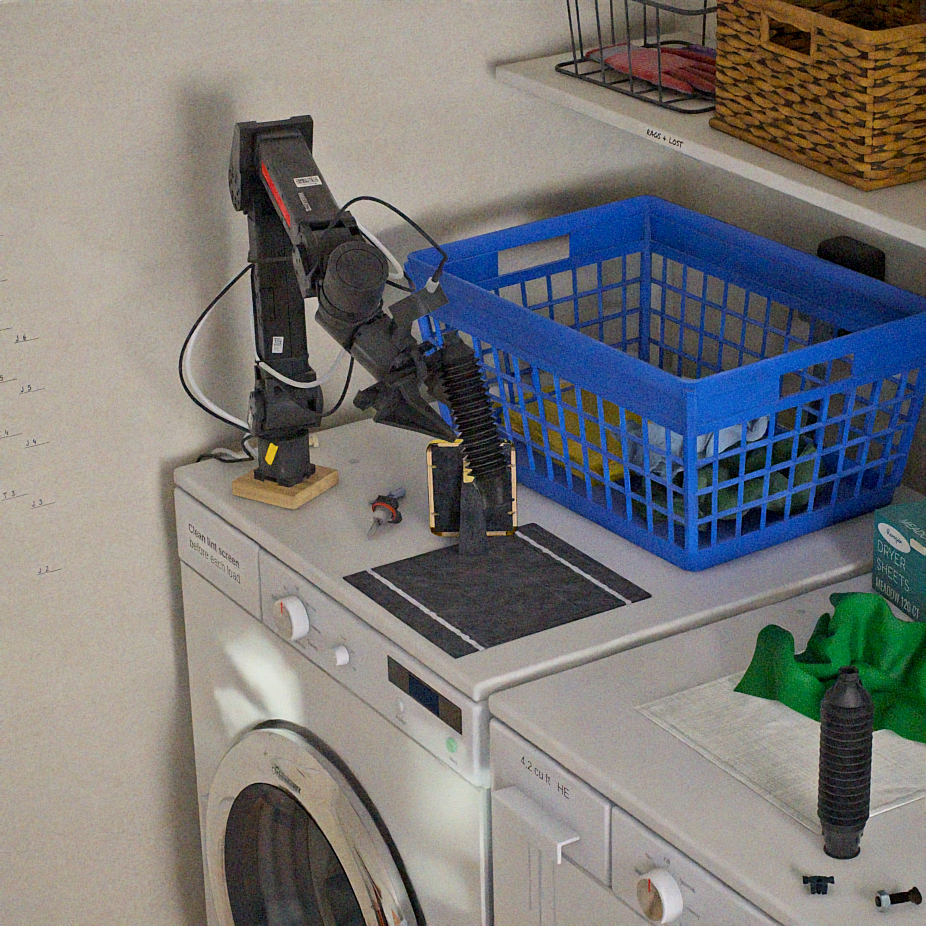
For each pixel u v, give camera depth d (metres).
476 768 2.822
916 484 3.369
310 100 3.308
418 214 3.450
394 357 2.793
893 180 2.908
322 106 3.320
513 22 3.430
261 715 3.267
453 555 3.062
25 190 3.141
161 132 3.212
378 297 2.783
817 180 2.940
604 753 2.648
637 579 3.001
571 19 3.304
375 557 3.068
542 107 3.499
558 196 3.560
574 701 2.746
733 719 2.701
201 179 3.262
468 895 2.912
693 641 2.862
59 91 3.122
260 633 3.212
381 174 3.399
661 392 2.920
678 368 3.452
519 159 3.506
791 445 3.171
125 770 3.492
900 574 2.903
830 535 3.096
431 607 2.943
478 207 3.497
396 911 3.014
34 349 3.217
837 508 3.107
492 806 2.751
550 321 3.045
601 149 3.573
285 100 3.289
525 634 2.879
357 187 3.386
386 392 2.761
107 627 3.404
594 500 3.126
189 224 3.274
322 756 3.117
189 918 3.629
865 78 2.855
